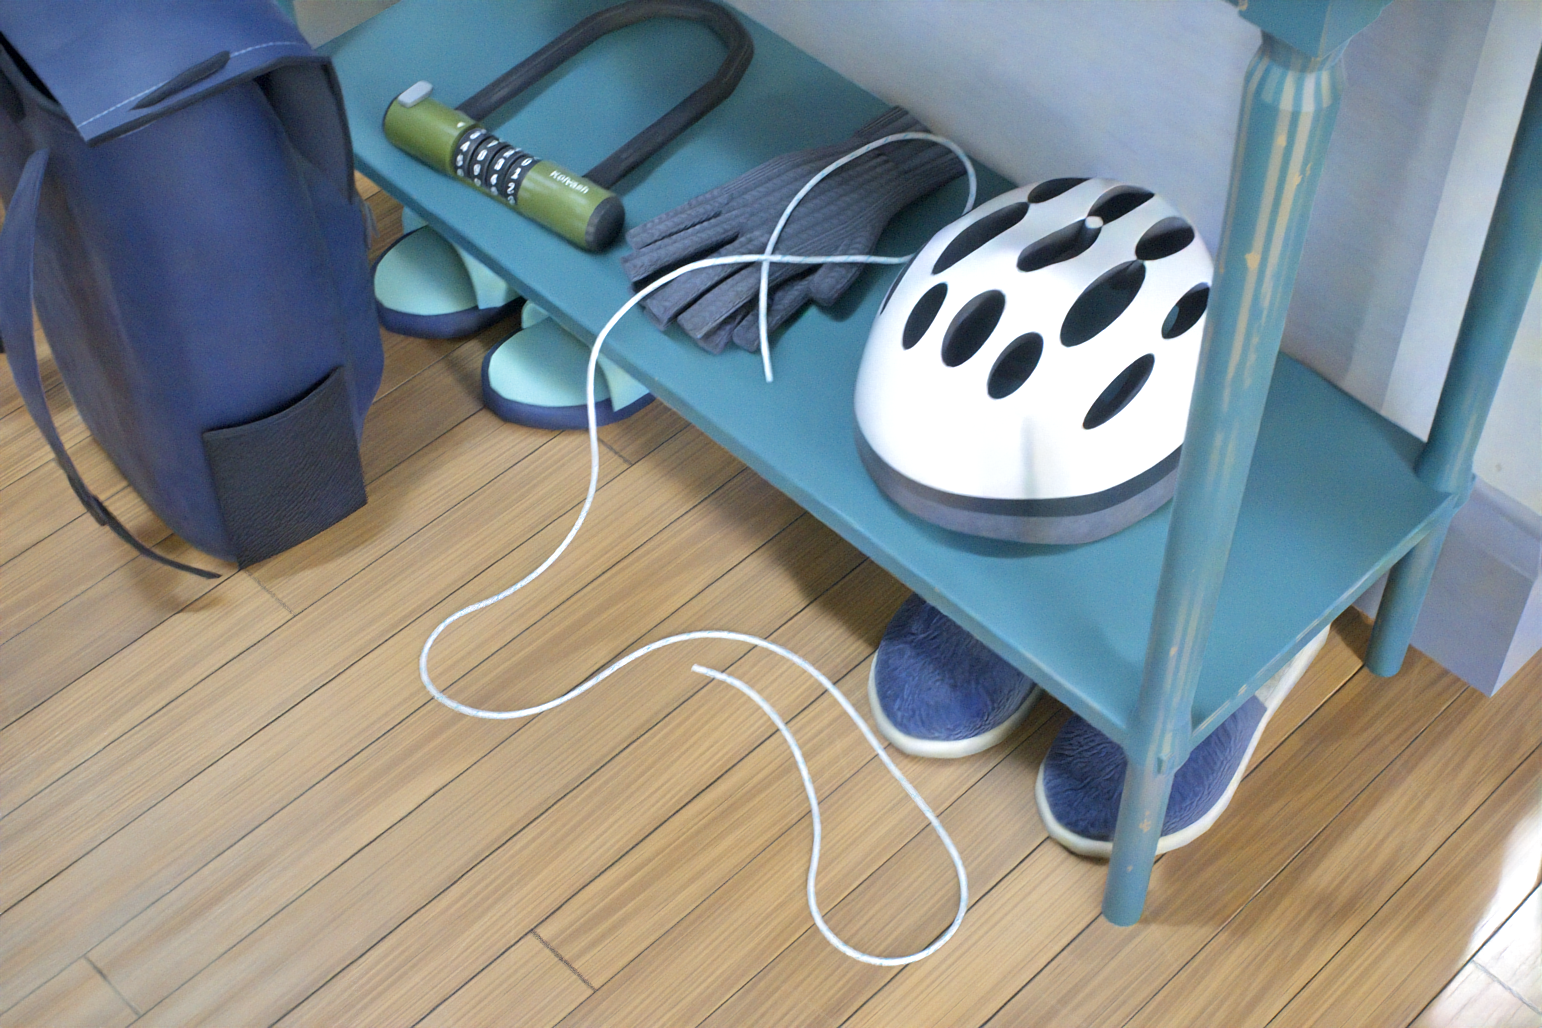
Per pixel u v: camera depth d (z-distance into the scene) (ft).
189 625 5.104
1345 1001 4.520
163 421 4.837
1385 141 4.415
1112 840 4.654
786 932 4.616
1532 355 4.440
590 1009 4.507
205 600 5.149
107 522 4.894
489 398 5.437
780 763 4.873
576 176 4.969
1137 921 4.633
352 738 4.913
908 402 4.278
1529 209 4.017
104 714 4.952
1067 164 5.113
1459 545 4.795
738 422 4.672
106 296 4.632
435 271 5.704
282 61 4.349
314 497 5.054
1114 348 4.278
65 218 4.547
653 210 5.072
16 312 4.492
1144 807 4.311
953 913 4.644
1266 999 4.522
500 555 5.232
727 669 5.029
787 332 4.834
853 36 5.414
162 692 4.989
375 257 5.850
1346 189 4.554
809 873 4.692
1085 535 4.448
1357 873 4.704
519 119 5.265
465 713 4.954
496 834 4.761
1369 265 4.620
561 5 5.529
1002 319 4.238
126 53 4.279
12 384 5.568
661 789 4.832
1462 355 4.317
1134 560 4.444
